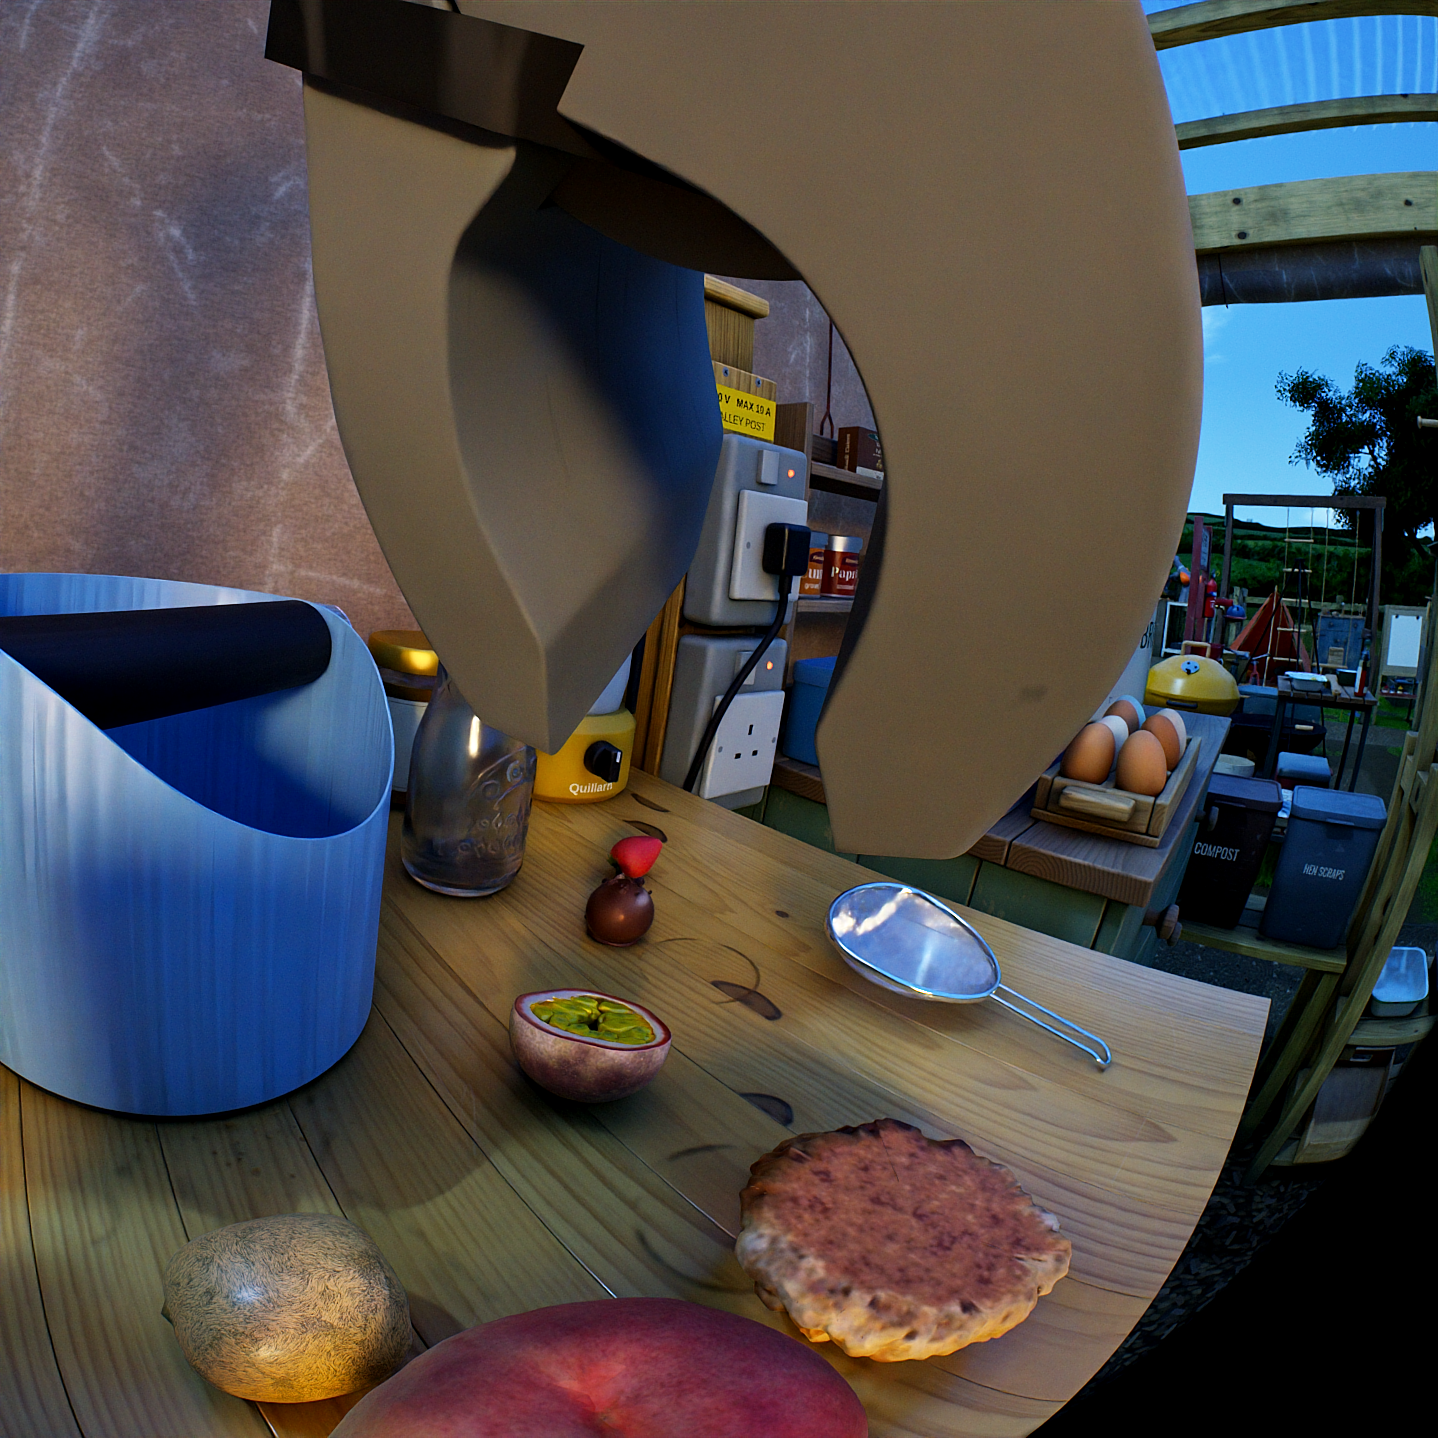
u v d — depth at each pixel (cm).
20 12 44.2
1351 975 42.1
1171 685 197.6
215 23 52.2
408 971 25.9
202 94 52.2
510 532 7.8
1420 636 263.6
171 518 52.5
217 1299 7.5
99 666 18.5
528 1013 19.6
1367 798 59.4
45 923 14.8
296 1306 7.6
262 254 55.4
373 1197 13.8
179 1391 6.1
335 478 58.9
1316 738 206.8
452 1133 16.9
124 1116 14.7
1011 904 38.9
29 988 14.7
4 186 45.2
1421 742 46.0
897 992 22.7
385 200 6.2
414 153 5.9
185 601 30.6
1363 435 1075.3
